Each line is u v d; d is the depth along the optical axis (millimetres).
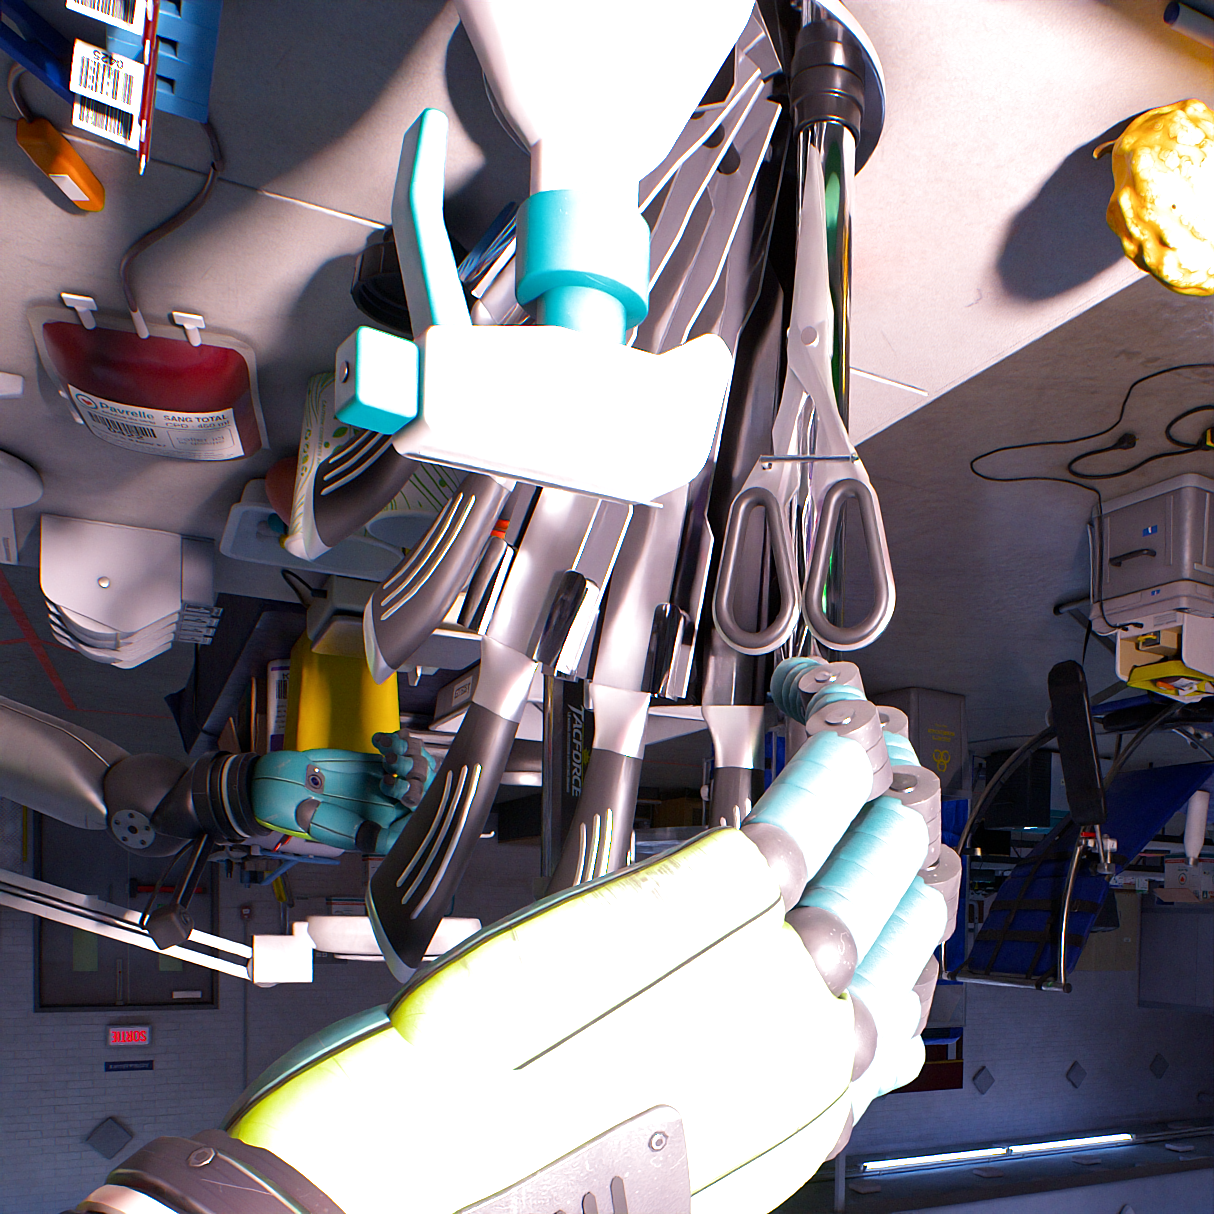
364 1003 12593
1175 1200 11512
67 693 6559
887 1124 16339
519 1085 170
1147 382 2490
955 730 6070
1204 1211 11749
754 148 481
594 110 278
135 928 1044
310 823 859
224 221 614
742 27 304
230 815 855
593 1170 177
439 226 259
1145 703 4004
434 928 528
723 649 524
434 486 744
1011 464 2971
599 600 508
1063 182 570
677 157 452
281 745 1748
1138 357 2379
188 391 759
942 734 6019
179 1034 11654
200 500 1054
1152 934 18606
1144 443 2813
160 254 646
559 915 176
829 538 463
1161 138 498
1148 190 499
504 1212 169
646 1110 181
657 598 512
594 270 276
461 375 259
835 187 471
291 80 505
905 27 470
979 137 538
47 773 829
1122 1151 16791
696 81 294
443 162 259
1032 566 3837
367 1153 159
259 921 12004
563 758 716
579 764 718
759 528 517
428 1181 163
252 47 484
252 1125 159
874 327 721
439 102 520
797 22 442
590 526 501
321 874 12304
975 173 565
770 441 515
